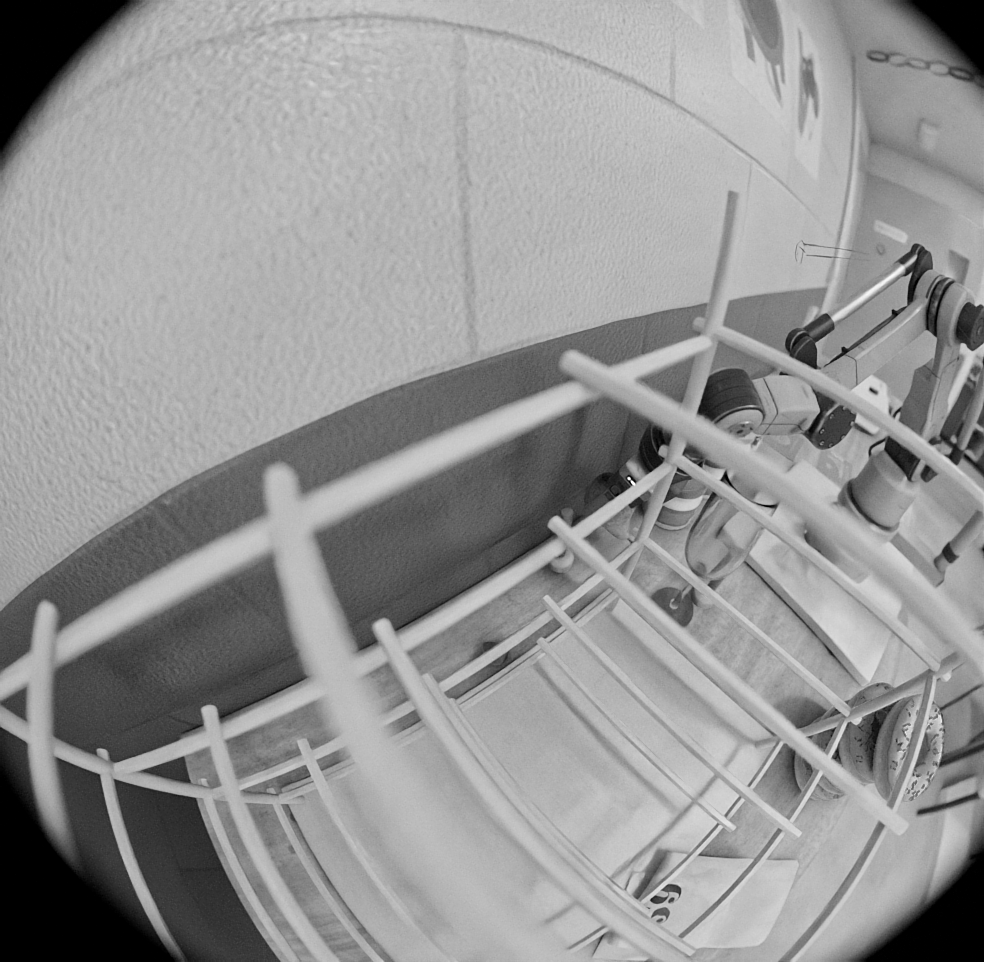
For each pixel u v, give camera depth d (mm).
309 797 195
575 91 150
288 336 152
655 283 316
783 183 378
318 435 194
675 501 426
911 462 242
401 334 195
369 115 107
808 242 607
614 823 196
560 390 112
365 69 87
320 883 106
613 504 194
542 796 222
